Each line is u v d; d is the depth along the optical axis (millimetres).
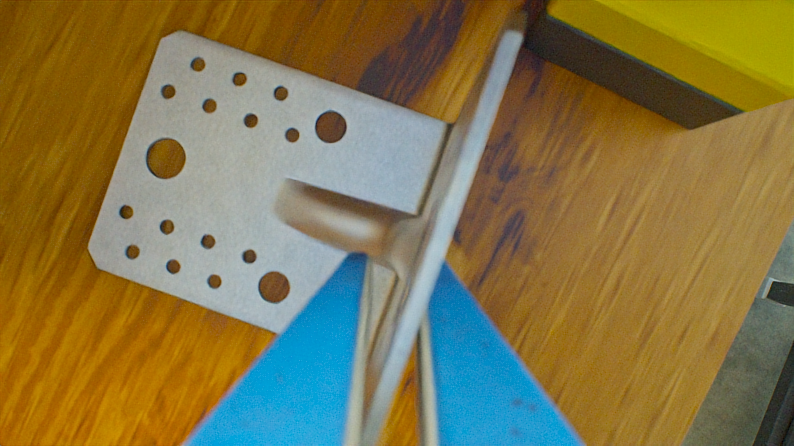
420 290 81
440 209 84
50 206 195
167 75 191
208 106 194
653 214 192
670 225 192
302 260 191
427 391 75
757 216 191
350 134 190
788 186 191
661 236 192
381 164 190
